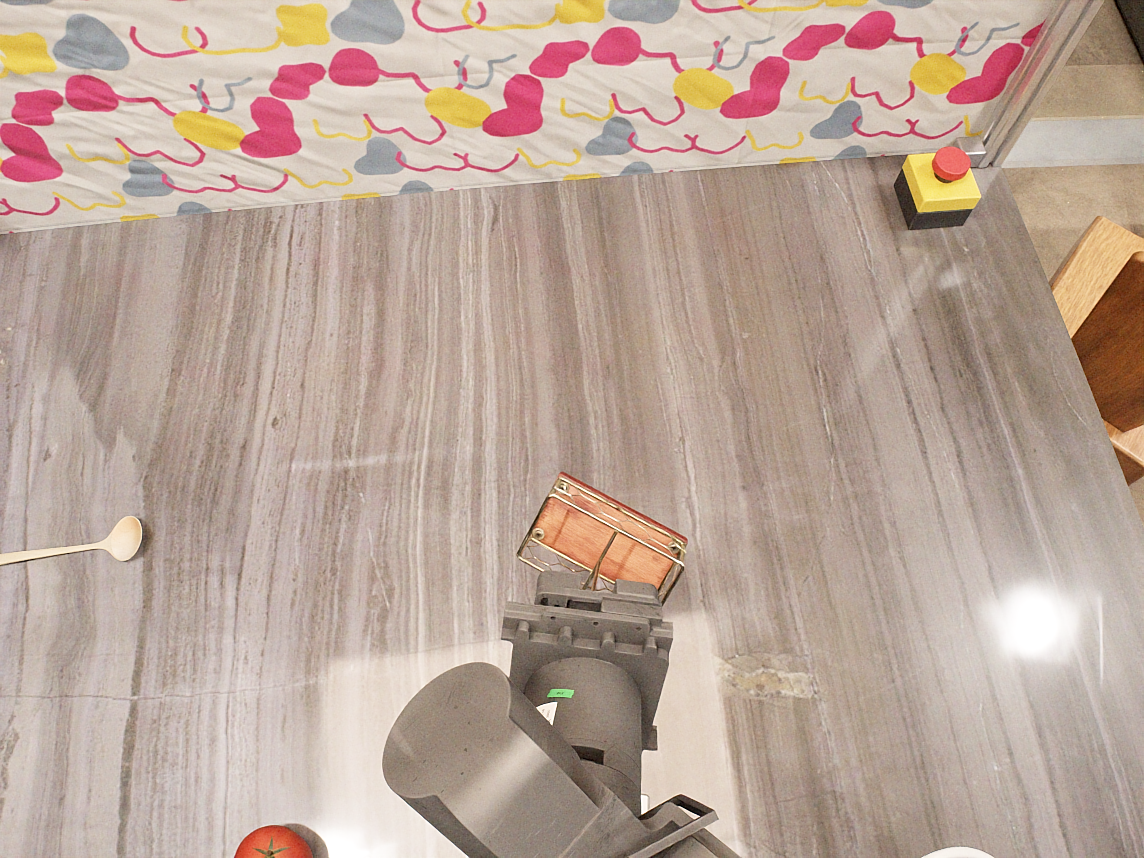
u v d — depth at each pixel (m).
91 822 0.742
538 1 0.807
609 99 0.928
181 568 0.839
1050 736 0.774
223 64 0.830
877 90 0.954
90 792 0.753
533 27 0.833
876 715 0.783
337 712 0.783
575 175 1.032
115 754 0.767
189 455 0.889
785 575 0.837
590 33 0.847
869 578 0.836
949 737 0.774
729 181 1.038
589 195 1.028
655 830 0.323
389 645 0.809
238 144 0.927
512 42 0.847
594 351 0.940
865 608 0.824
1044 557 0.844
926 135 1.029
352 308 0.962
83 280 0.979
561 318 0.957
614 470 0.882
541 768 0.291
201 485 0.875
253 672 0.798
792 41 0.881
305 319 0.957
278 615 0.820
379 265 0.986
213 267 0.986
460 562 0.842
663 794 0.755
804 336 0.948
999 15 0.873
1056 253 2.112
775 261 0.989
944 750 0.770
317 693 0.790
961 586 0.832
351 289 0.973
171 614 0.820
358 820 0.746
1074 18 0.847
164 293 0.971
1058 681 0.794
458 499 0.869
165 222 1.013
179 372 0.929
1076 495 0.871
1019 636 0.812
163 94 0.854
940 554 0.846
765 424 0.904
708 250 0.995
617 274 0.981
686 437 0.898
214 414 0.908
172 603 0.824
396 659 0.804
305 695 0.790
